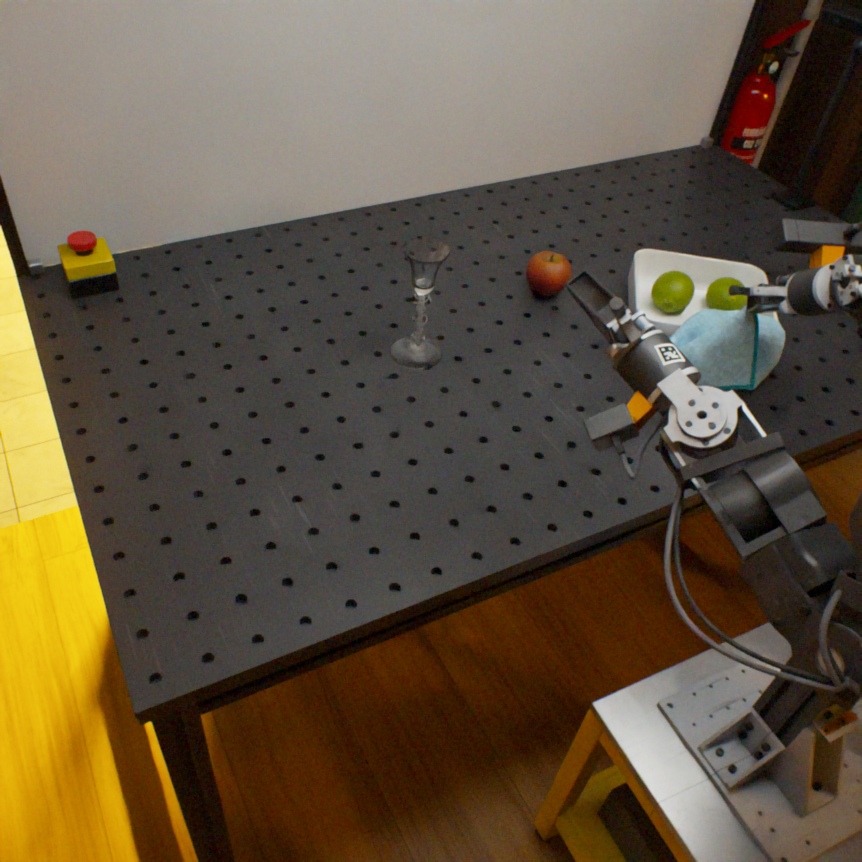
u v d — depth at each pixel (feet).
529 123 4.819
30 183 3.744
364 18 3.945
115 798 4.671
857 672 1.905
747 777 3.331
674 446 2.327
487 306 4.022
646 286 4.184
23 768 4.763
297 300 3.960
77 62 3.499
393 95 4.290
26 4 3.275
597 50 4.695
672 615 5.828
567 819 4.313
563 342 3.843
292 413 3.368
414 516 3.001
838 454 3.694
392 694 5.248
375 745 4.994
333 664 5.378
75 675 5.209
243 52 3.790
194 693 2.459
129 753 4.865
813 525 2.152
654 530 3.315
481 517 3.017
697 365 3.559
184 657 2.525
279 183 4.328
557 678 5.405
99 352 3.579
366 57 4.082
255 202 4.338
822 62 6.614
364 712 5.146
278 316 3.854
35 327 3.680
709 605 5.911
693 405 2.278
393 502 3.060
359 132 4.344
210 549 2.834
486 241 4.495
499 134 4.773
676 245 4.576
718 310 3.720
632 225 4.714
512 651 5.533
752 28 5.046
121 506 2.950
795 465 2.130
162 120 3.828
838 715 3.121
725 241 4.644
